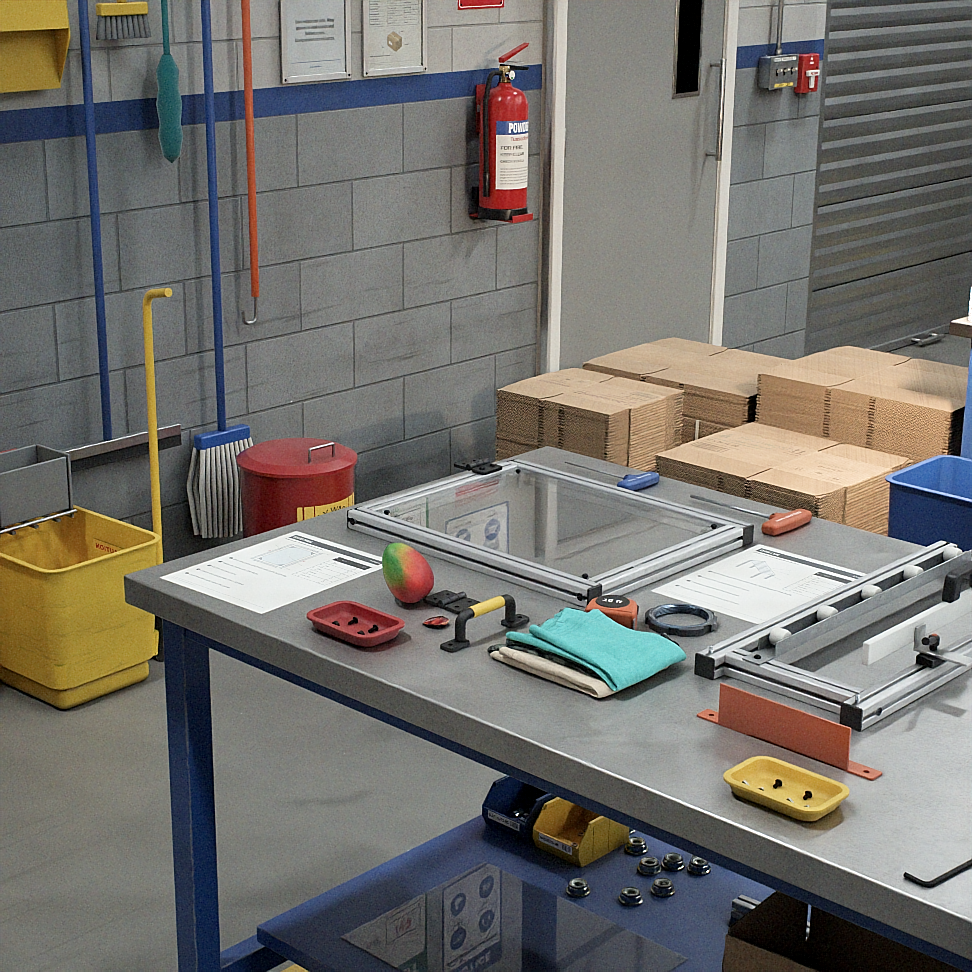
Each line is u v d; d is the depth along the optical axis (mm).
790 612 2541
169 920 3415
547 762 2207
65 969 3258
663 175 6256
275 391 5243
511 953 2915
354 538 2903
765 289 6929
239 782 3943
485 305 5810
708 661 2389
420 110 5420
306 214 5184
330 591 2683
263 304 5140
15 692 4372
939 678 2377
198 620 2633
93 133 4526
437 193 5546
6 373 4579
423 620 2580
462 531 2939
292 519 4759
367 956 2903
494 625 2565
